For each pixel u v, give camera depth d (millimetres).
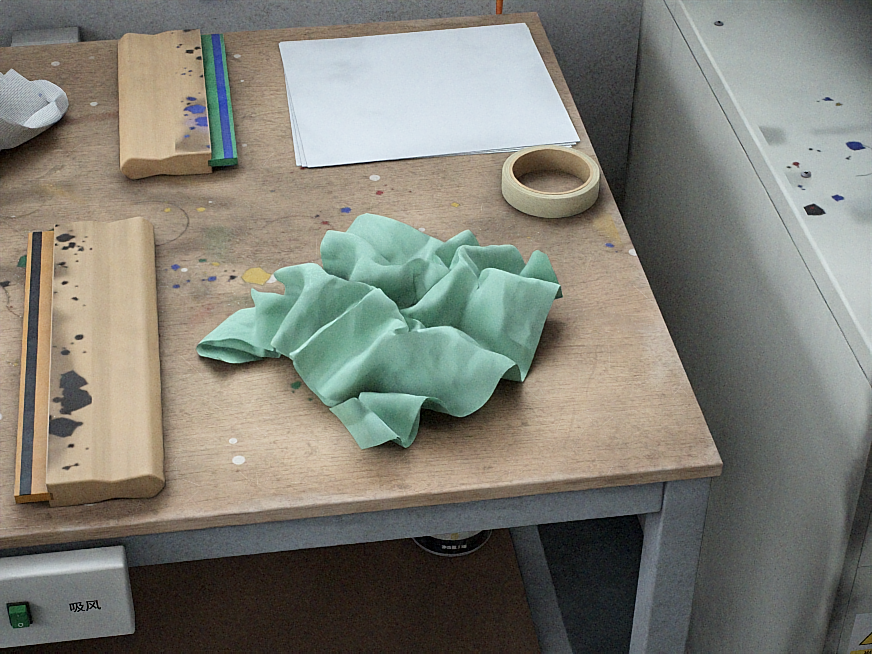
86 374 1410
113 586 1318
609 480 1364
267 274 1561
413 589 2119
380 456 1374
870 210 1597
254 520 1332
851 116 1726
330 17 2244
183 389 1436
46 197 1654
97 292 1497
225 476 1355
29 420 1377
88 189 1665
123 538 1329
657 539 1428
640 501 1392
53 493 1315
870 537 1533
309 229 1617
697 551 1441
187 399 1426
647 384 1446
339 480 1352
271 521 1336
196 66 1799
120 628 1349
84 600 1323
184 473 1357
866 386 1455
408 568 2146
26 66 1846
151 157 1668
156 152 1676
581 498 1379
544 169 1700
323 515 1340
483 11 2273
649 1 2035
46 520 1315
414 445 1385
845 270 1524
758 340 1737
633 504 1393
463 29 1913
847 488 1522
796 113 1730
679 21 1917
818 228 1574
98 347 1439
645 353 1478
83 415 1370
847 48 1833
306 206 1646
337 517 1351
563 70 2350
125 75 1785
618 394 1436
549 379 1450
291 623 2074
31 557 1312
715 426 1918
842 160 1663
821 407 1570
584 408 1422
